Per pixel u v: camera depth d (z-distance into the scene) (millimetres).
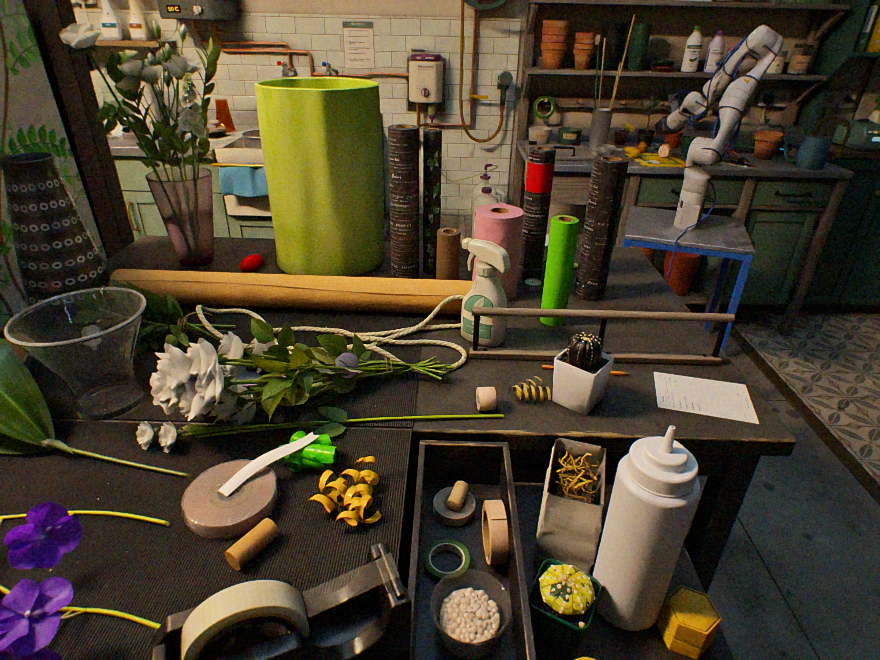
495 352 984
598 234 1135
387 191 3175
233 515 639
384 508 678
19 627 473
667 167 2465
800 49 2796
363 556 617
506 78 2747
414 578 603
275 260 1374
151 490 697
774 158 2685
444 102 2931
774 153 2646
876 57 2786
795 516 1816
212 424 818
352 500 656
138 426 761
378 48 2820
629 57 2691
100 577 587
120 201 1476
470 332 1027
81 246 1049
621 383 931
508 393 880
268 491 673
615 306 1187
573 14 2740
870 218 2806
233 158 2429
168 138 1266
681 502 542
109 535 636
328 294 1095
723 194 2548
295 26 2779
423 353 1003
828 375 2563
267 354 882
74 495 687
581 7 2725
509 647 615
